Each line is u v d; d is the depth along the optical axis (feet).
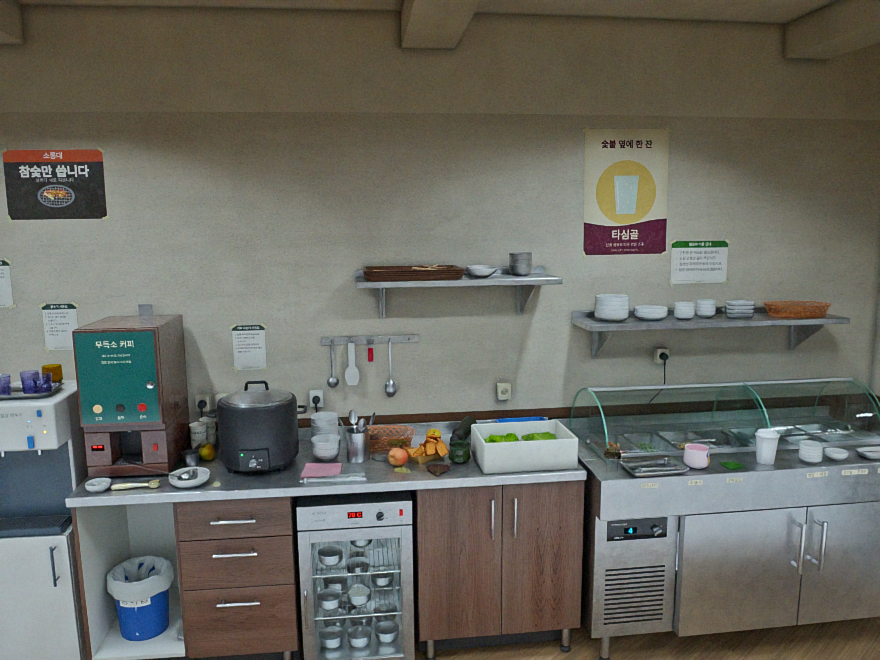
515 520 9.006
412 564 9.037
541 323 10.803
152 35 9.492
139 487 8.665
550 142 10.391
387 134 10.084
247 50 9.674
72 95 9.483
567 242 10.657
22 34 9.250
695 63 10.475
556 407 11.046
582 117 10.392
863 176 11.091
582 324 10.326
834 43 9.700
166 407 8.991
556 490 9.168
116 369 8.640
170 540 10.496
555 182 10.492
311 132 9.950
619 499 8.829
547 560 9.308
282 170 9.981
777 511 9.150
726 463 9.300
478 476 8.960
